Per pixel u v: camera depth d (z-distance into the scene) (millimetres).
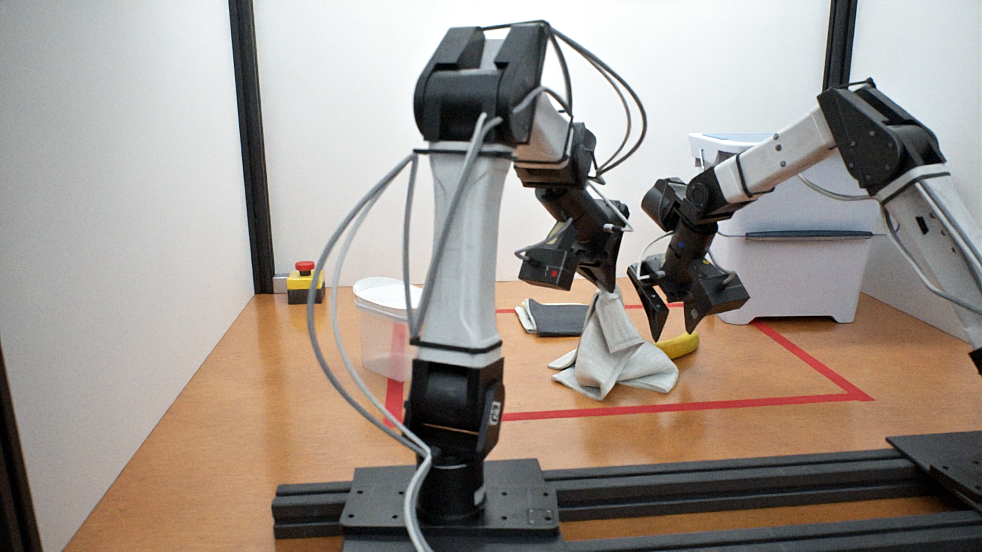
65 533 707
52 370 695
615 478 752
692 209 1006
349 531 649
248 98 1461
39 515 660
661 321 1109
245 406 1019
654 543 645
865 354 1194
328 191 1555
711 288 1016
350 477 834
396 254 1606
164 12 1040
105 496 795
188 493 801
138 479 830
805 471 761
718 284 1010
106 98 836
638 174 1612
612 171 1604
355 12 1467
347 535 650
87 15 791
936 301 1315
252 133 1471
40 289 678
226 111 1371
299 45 1473
